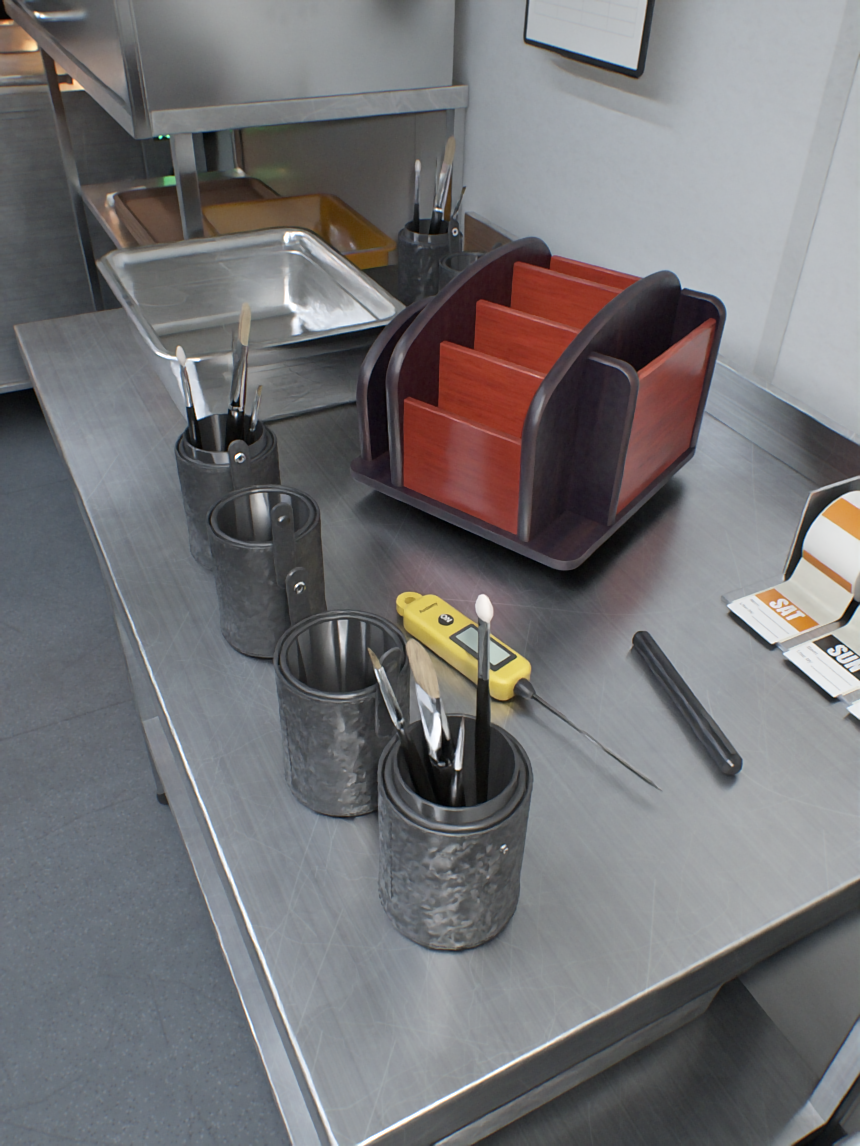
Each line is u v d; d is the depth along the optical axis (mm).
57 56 1510
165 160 2431
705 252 987
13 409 2831
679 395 803
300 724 535
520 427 771
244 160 2310
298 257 1157
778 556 798
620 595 752
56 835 1624
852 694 662
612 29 954
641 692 665
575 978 496
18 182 2316
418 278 1133
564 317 821
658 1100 1090
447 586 757
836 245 839
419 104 1290
